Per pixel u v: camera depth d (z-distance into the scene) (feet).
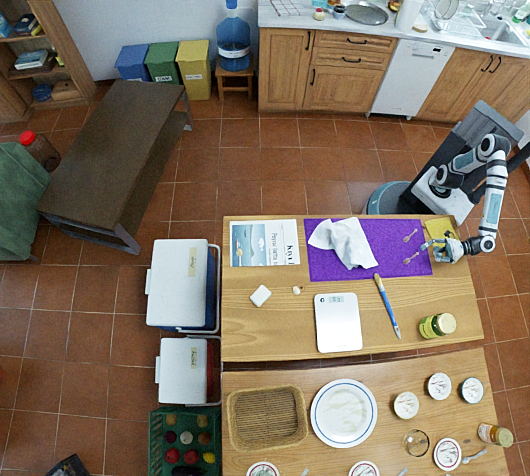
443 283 3.856
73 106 8.375
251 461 2.977
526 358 5.710
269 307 3.669
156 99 6.505
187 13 6.886
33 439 4.757
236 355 3.418
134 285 6.186
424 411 3.226
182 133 7.931
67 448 4.746
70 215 5.219
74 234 6.579
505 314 6.140
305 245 4.022
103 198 5.389
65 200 5.348
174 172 7.394
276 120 8.224
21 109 7.794
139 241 6.604
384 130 8.270
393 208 6.206
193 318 4.805
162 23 7.075
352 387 3.298
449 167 4.408
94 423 4.983
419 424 3.161
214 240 6.683
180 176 7.349
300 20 5.602
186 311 4.846
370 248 4.021
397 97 7.397
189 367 4.716
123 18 6.791
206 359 4.842
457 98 7.382
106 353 5.567
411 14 5.258
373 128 8.276
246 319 3.598
